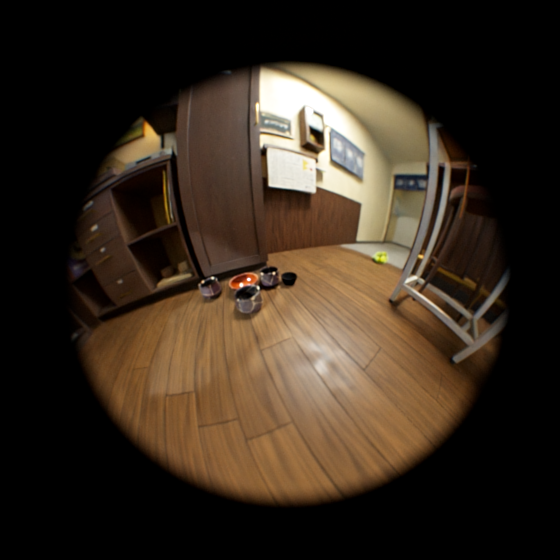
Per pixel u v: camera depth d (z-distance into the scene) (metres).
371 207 1.548
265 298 0.517
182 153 0.171
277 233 1.077
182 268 0.559
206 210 0.403
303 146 0.605
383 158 0.973
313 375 0.229
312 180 0.825
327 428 0.112
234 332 0.349
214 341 0.309
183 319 0.375
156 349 0.221
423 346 0.204
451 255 0.327
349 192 1.168
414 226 2.089
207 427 0.093
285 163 0.639
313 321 0.392
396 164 1.047
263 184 0.744
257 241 0.634
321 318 0.402
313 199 1.030
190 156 0.204
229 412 0.139
